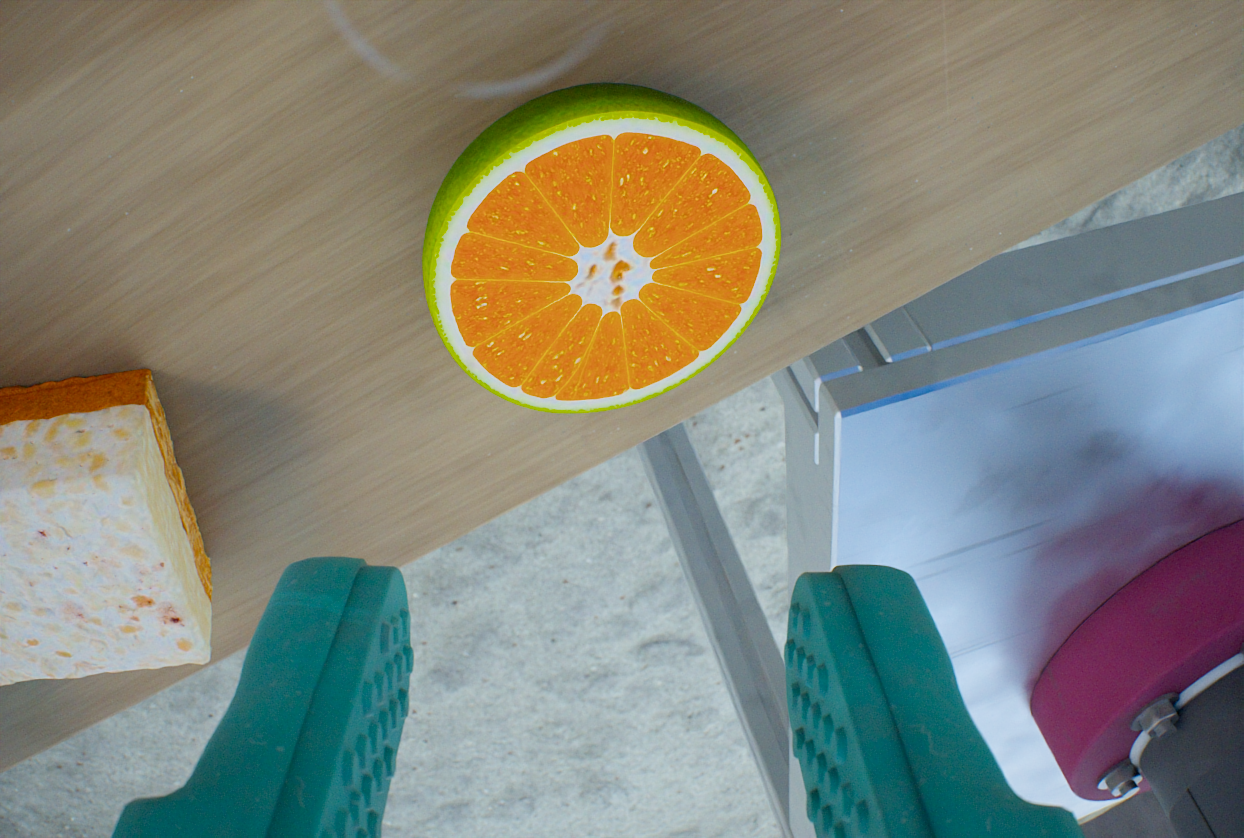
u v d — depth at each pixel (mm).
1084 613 449
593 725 1801
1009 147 273
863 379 325
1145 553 429
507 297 219
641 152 204
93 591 243
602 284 223
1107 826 2426
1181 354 343
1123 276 347
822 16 234
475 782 1836
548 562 1476
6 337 232
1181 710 434
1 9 183
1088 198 292
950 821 68
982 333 337
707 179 212
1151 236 360
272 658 83
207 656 270
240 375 259
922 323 342
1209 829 409
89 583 241
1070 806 631
